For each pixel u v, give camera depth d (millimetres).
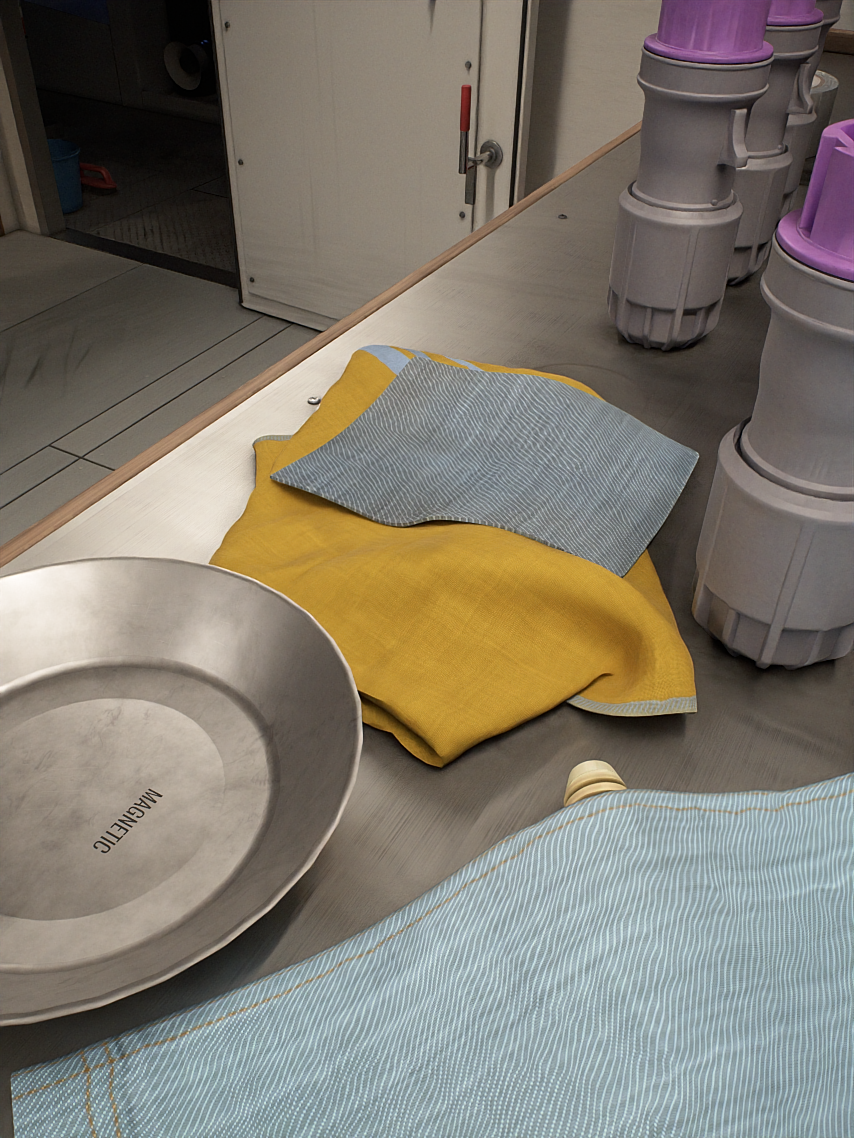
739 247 558
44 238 2998
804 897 260
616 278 503
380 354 480
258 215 2420
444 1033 224
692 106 437
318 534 365
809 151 776
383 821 284
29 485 1987
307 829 245
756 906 249
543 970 225
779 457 289
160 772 281
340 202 2269
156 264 2860
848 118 872
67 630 312
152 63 4065
